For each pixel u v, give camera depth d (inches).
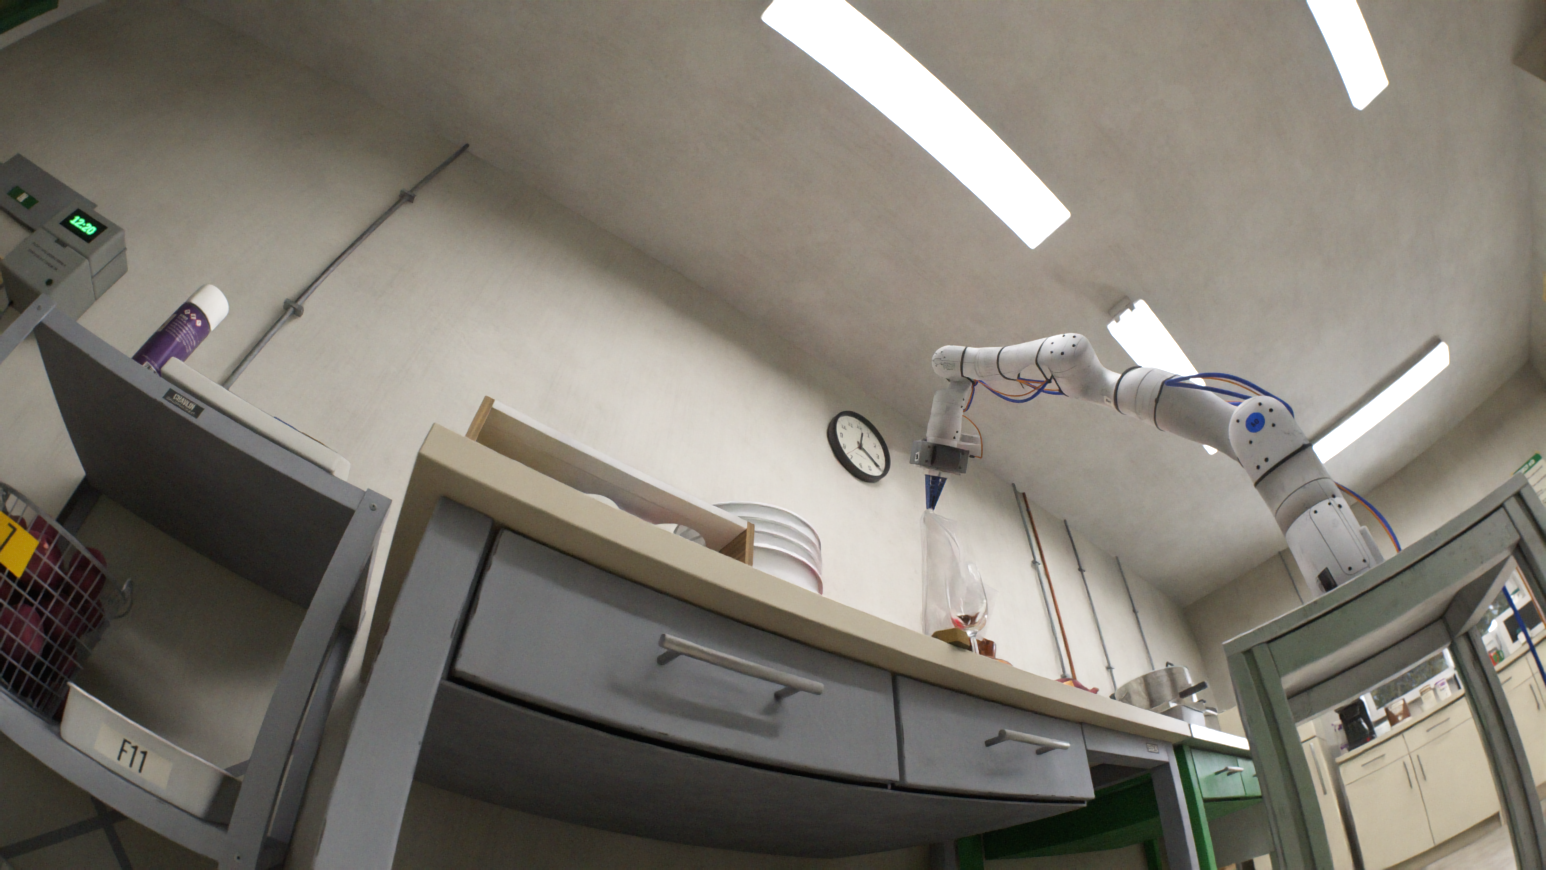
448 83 66.38
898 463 96.62
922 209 79.93
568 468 26.34
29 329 15.01
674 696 18.97
